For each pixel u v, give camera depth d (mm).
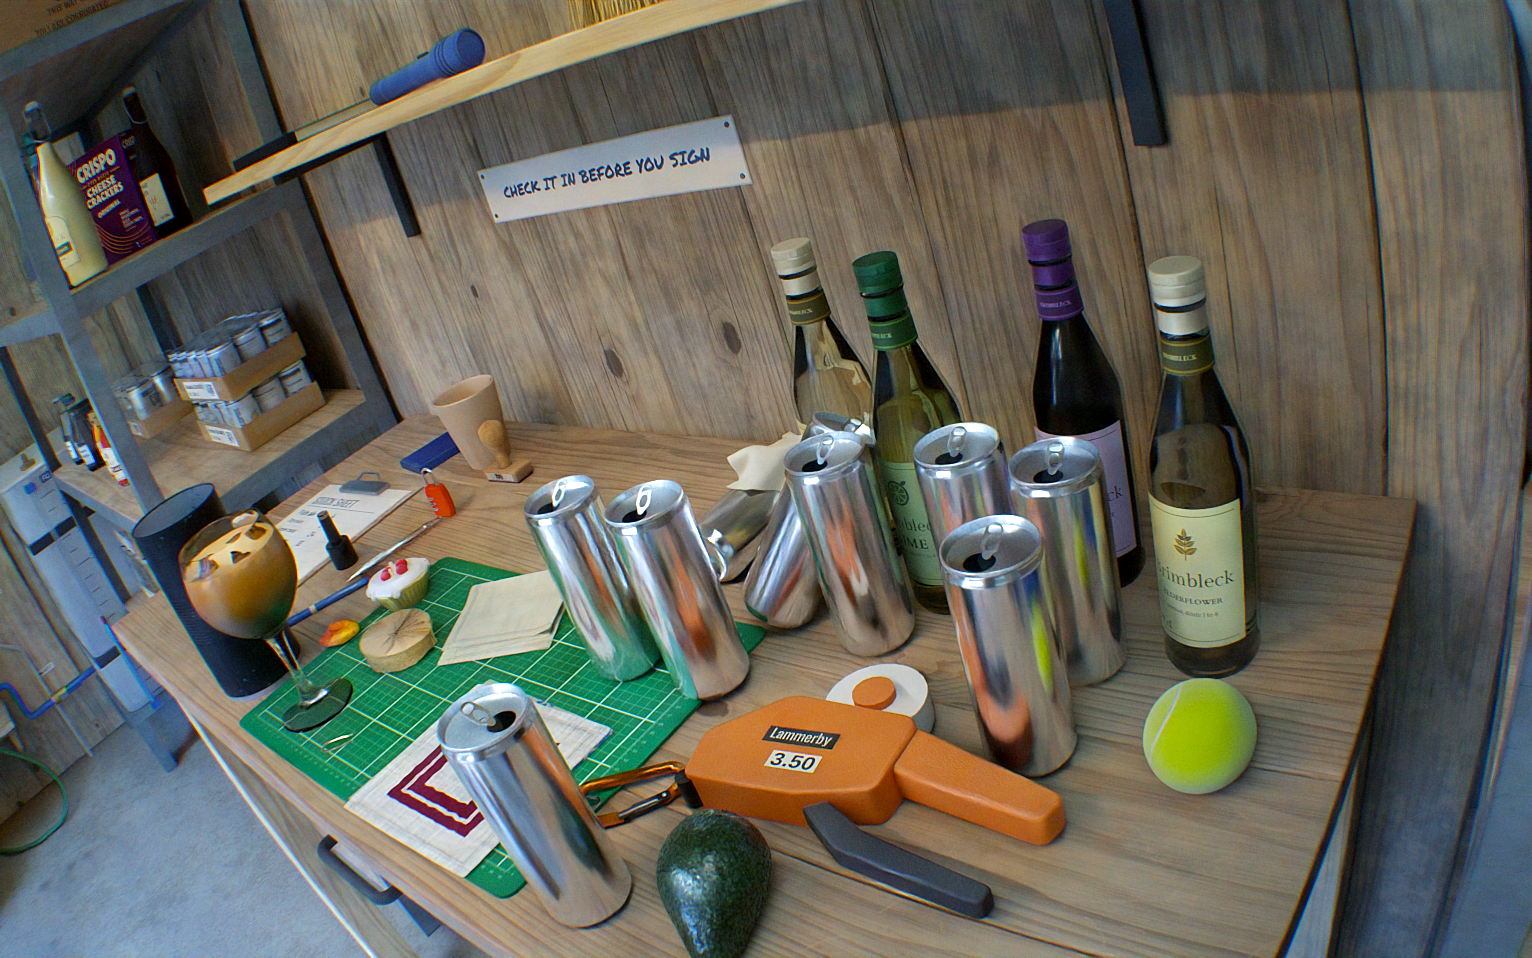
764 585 775
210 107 1559
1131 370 829
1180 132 697
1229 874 486
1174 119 694
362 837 701
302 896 1874
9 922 1913
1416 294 644
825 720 648
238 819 2159
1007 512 657
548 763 536
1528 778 274
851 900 552
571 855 551
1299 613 644
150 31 1447
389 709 843
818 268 971
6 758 2370
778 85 884
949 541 566
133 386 1869
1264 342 742
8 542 2398
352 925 1418
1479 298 612
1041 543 541
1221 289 743
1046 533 598
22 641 2422
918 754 603
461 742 523
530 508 750
